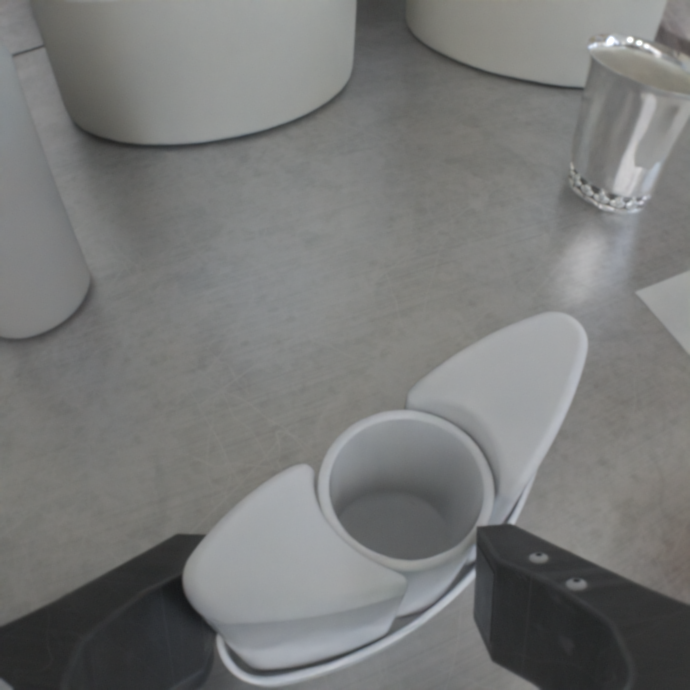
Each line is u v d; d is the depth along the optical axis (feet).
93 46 0.973
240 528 0.388
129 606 0.323
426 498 0.618
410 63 1.397
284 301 0.872
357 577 0.391
